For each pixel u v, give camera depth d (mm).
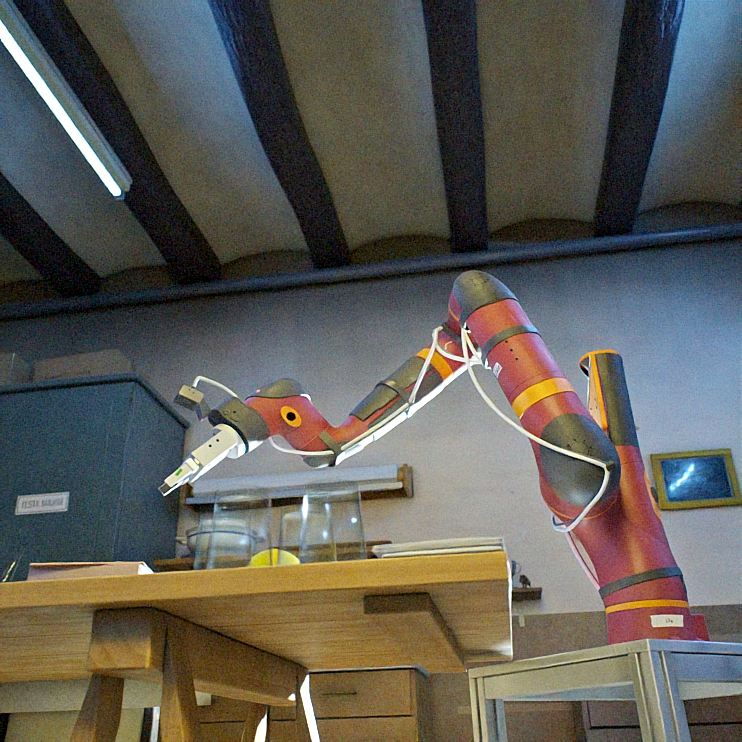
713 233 3486
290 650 1272
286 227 3742
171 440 3388
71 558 2789
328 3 2647
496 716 1331
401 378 1546
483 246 3649
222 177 3431
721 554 2956
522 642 2932
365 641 1196
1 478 2981
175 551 3308
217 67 2861
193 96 3013
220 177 3430
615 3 2630
